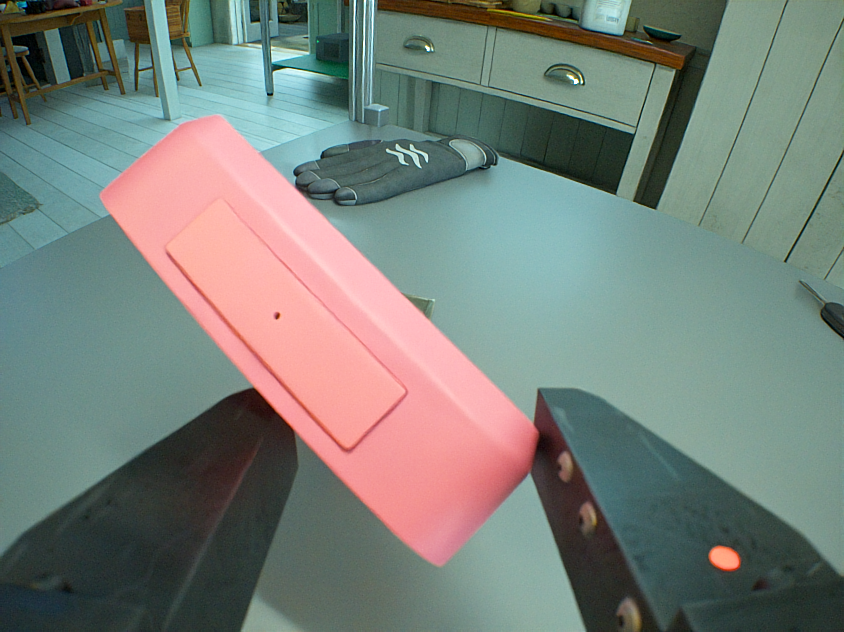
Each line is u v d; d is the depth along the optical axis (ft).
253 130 8.766
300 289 0.330
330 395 0.315
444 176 1.768
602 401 0.359
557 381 1.035
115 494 0.242
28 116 8.998
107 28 9.651
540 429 0.371
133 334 1.040
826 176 2.521
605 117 3.353
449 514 0.312
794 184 2.673
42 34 10.562
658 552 0.207
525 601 0.666
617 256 1.480
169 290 1.175
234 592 0.240
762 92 2.513
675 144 4.364
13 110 9.336
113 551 0.200
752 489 0.831
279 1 22.002
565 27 3.085
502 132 5.374
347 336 0.325
